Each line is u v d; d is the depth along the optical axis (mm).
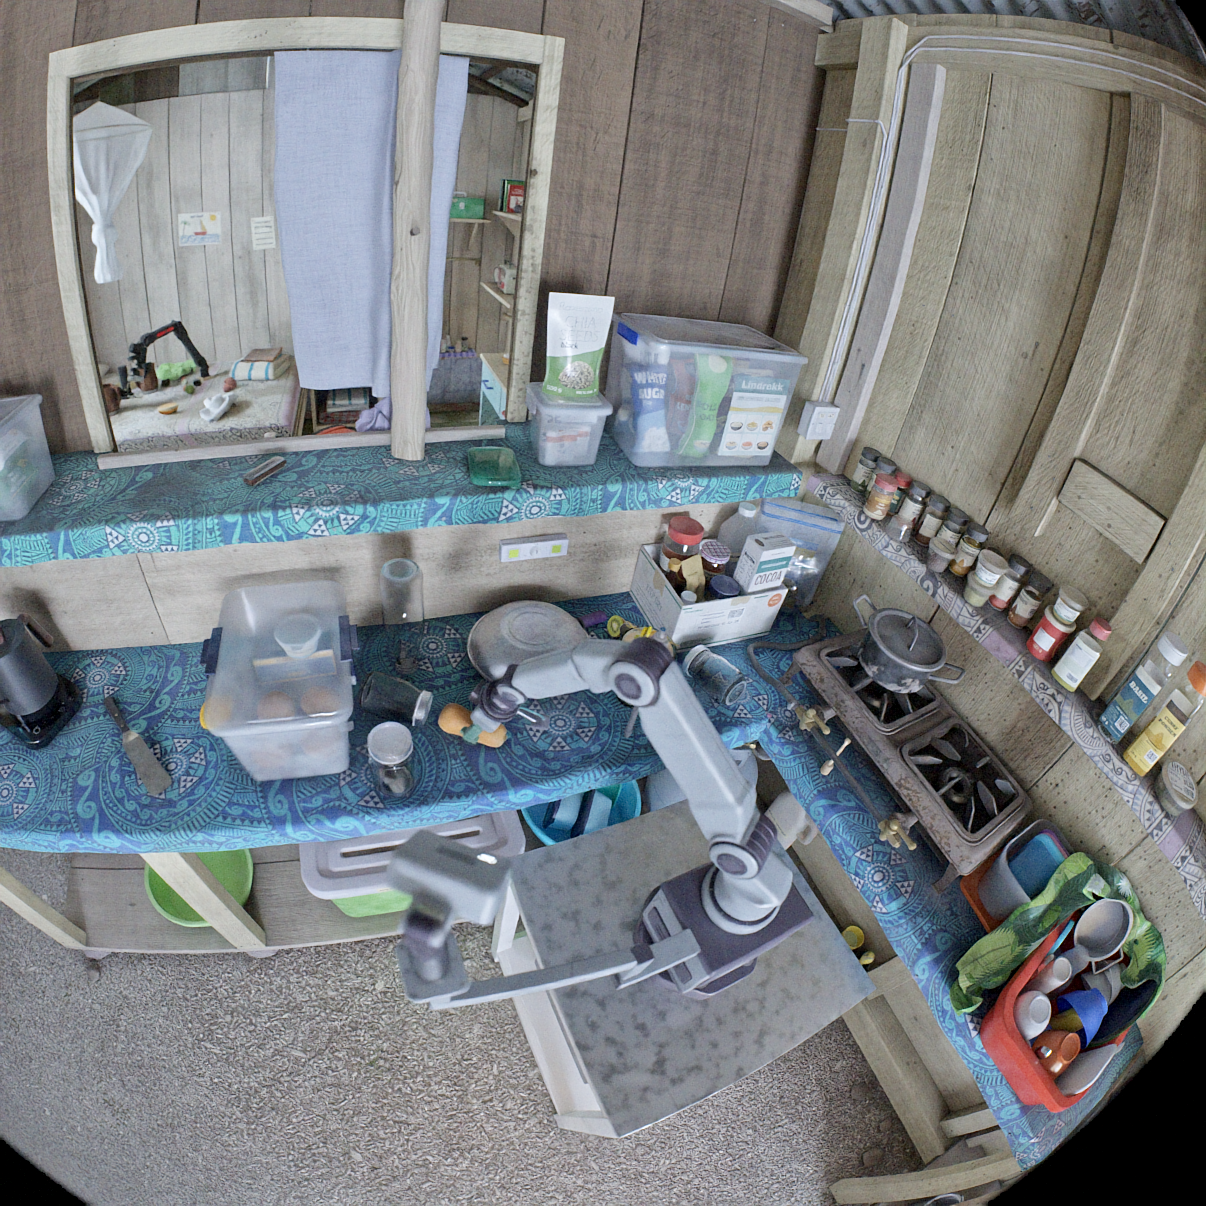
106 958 1038
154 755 875
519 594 1349
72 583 955
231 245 3278
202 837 777
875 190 1018
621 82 1045
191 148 2832
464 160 3465
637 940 797
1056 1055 347
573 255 1250
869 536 1154
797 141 1221
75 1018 839
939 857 790
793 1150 787
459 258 3775
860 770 1008
